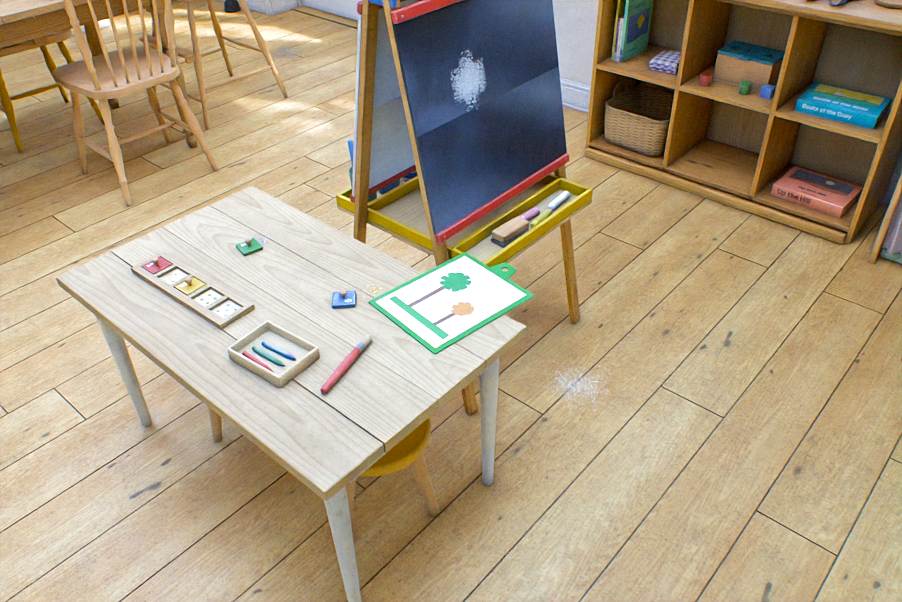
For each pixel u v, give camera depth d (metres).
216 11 5.001
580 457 1.928
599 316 2.381
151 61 3.007
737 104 2.711
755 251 2.652
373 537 1.750
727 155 3.109
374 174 1.933
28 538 1.766
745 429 1.993
